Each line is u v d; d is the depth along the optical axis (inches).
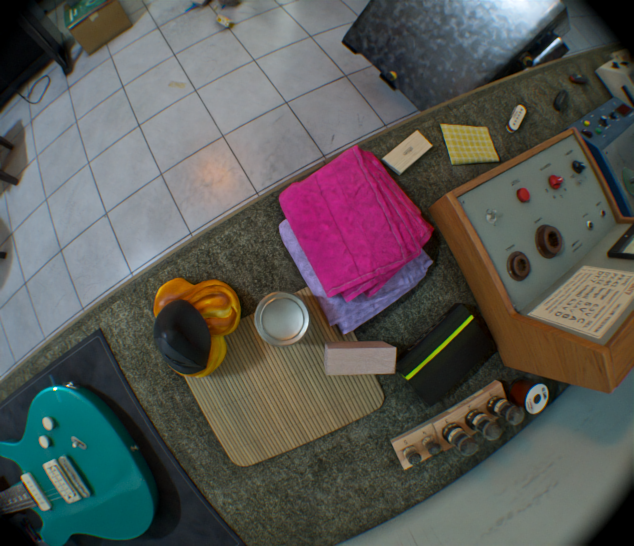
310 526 20.37
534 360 16.64
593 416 15.94
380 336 21.60
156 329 17.67
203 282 20.98
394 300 21.05
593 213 18.81
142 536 19.97
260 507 20.53
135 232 54.23
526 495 14.48
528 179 18.97
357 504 20.54
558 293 16.96
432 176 22.51
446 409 21.14
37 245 54.16
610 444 12.47
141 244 54.04
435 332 20.39
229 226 22.23
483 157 22.16
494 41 31.54
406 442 20.32
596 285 14.85
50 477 17.52
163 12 58.88
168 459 20.71
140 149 55.56
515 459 18.49
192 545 19.98
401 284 20.78
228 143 55.47
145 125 56.00
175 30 58.17
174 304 18.94
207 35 57.85
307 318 18.79
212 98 56.33
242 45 57.52
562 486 12.88
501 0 27.32
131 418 20.96
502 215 18.75
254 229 22.20
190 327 18.77
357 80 56.57
